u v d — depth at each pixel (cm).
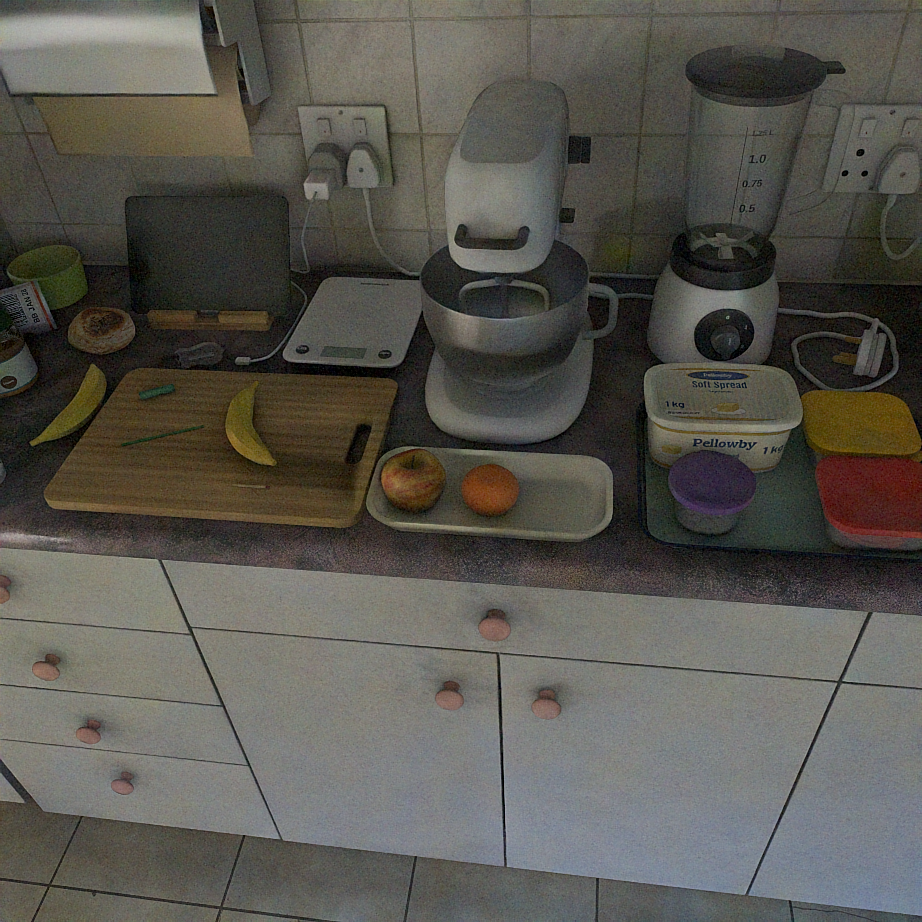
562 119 95.8
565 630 99.7
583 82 113.1
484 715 114.6
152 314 125.1
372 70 115.8
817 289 125.7
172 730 129.6
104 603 108.9
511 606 98.0
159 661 116.6
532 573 89.7
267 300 124.4
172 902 152.9
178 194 132.4
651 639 98.6
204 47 103.0
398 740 122.3
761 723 107.1
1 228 141.1
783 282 127.6
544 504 95.1
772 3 104.0
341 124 120.5
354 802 137.8
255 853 158.6
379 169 123.0
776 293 106.7
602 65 111.4
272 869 156.3
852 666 97.0
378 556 91.9
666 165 119.1
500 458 98.1
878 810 117.4
